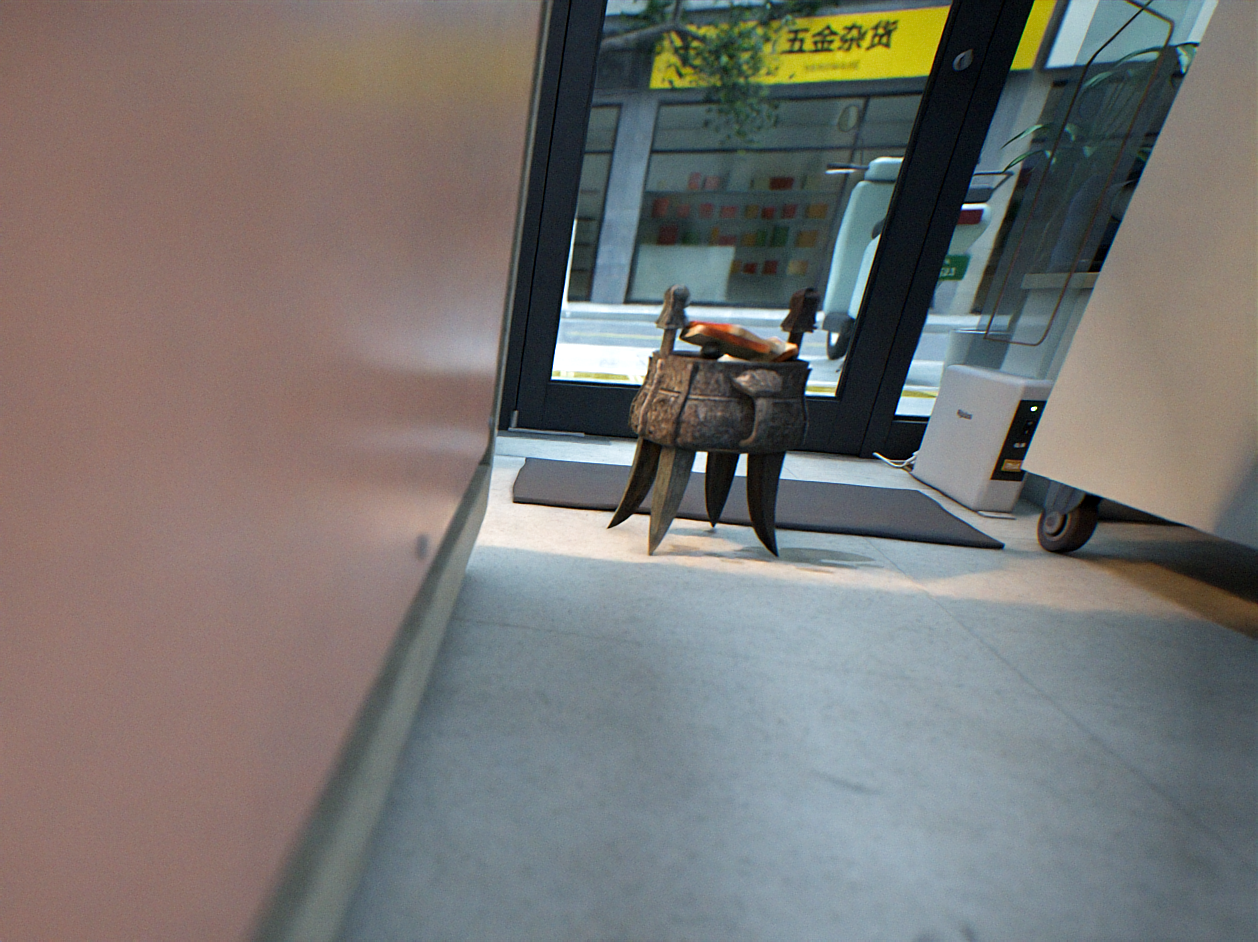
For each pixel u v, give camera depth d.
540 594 1.282
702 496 1.856
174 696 0.217
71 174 0.140
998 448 1.756
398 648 0.656
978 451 1.821
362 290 0.349
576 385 2.491
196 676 0.230
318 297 0.289
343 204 0.302
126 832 0.200
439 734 0.889
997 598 1.317
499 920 0.636
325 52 0.258
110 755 0.186
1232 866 0.721
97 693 0.176
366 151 0.323
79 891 0.181
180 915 0.246
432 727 0.902
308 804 0.395
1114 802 0.803
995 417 1.776
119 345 0.163
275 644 0.300
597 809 0.771
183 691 0.222
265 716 0.302
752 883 0.681
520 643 1.111
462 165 0.579
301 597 0.326
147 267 0.169
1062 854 0.727
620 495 1.843
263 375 0.246
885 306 2.207
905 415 2.311
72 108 0.137
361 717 0.554
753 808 0.778
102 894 0.192
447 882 0.674
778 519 1.674
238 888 0.301
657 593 1.300
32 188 0.130
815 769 0.842
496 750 0.862
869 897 0.669
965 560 1.495
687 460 1.426
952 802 0.795
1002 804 0.794
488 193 0.767
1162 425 1.289
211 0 0.179
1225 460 1.182
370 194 0.339
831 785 0.816
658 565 1.426
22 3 0.122
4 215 0.125
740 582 1.357
